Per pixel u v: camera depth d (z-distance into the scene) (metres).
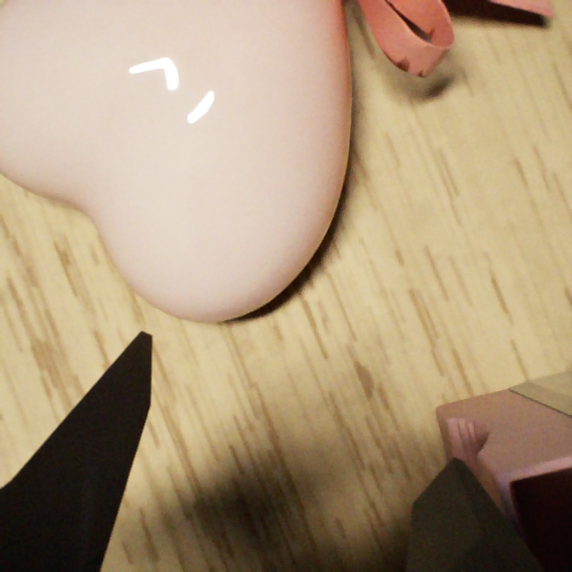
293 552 0.290
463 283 0.287
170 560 0.290
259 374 0.289
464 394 0.288
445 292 0.288
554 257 0.287
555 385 0.267
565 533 0.276
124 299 0.289
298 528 0.289
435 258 0.287
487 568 0.124
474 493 0.134
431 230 0.287
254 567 0.290
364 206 0.288
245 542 0.290
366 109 0.287
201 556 0.290
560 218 0.287
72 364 0.290
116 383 0.115
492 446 0.213
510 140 0.287
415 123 0.287
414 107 0.287
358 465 0.289
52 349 0.290
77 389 0.290
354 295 0.288
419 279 0.288
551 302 0.287
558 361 0.287
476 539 0.128
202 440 0.289
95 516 0.095
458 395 0.288
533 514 0.276
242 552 0.290
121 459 0.104
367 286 0.288
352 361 0.288
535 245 0.287
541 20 0.286
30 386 0.290
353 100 0.287
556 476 0.276
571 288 0.287
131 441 0.107
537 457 0.193
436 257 0.287
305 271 0.288
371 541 0.289
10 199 0.289
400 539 0.289
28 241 0.290
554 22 0.286
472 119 0.287
